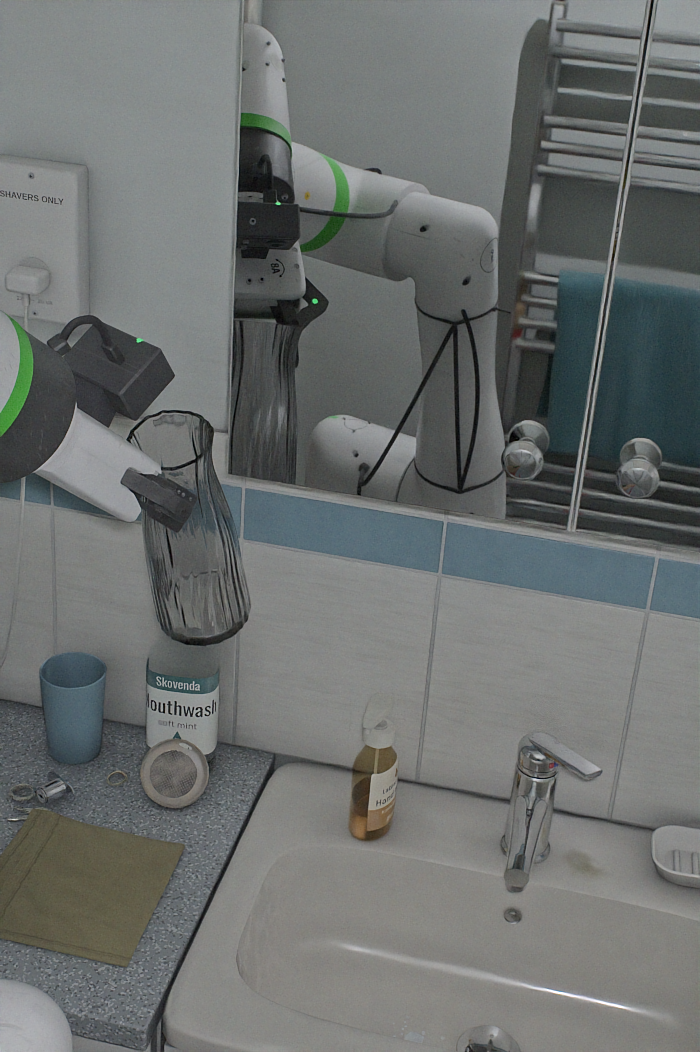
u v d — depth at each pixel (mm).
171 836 1511
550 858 1519
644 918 1477
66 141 1390
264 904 1472
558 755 1437
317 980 1520
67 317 1436
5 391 948
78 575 1591
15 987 716
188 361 1461
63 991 1323
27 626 1636
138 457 1076
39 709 1681
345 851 1521
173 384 1476
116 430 1503
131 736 1649
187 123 1356
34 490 1556
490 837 1541
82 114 1375
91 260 1437
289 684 1591
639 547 1429
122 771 1587
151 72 1343
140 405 1081
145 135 1370
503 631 1503
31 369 969
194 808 1551
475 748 1573
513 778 1491
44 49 1356
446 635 1520
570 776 1561
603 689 1506
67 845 1481
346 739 1605
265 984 1465
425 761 1595
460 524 1463
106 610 1603
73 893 1424
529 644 1503
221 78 1331
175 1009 1314
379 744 1481
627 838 1554
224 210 1385
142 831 1514
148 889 1435
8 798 1545
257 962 1452
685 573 1430
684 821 1554
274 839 1517
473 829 1551
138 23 1326
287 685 1592
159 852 1482
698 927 1462
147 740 1582
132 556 1565
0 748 1616
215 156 1364
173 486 1133
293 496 1491
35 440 989
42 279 1402
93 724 1584
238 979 1350
